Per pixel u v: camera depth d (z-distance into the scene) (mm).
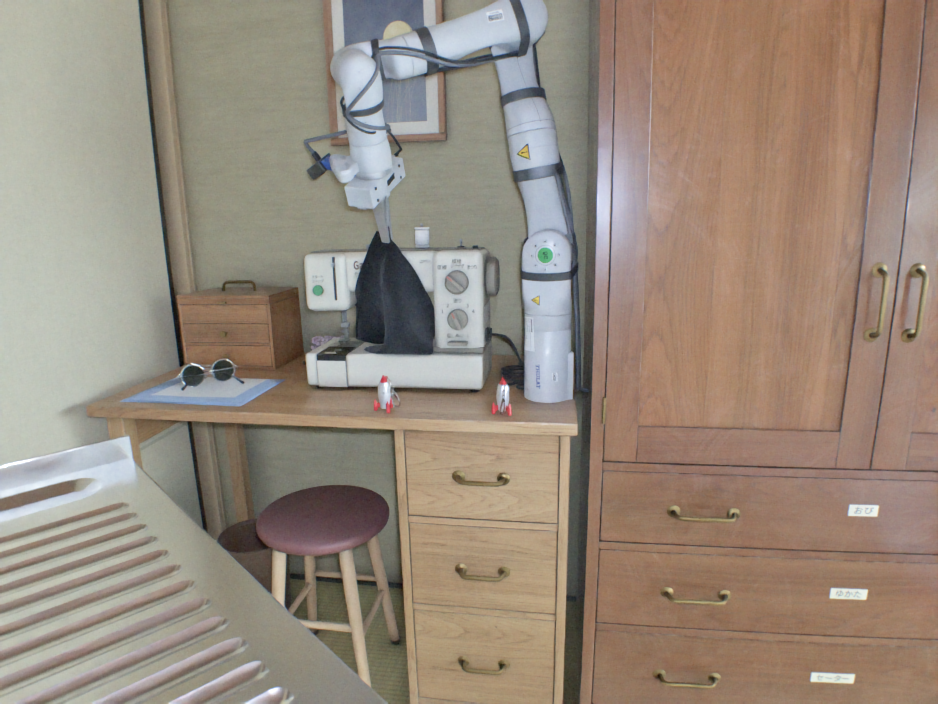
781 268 996
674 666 1199
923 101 896
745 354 1038
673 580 1154
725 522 1079
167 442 1624
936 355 986
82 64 1286
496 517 1149
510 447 1111
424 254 1238
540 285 1128
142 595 329
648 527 1136
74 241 1288
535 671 1219
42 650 287
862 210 954
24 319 1165
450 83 1459
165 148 1582
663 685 1213
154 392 1293
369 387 1311
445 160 1505
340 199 1571
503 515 1146
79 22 1269
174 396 1260
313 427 1741
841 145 936
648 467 1107
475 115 1468
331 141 1522
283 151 1564
